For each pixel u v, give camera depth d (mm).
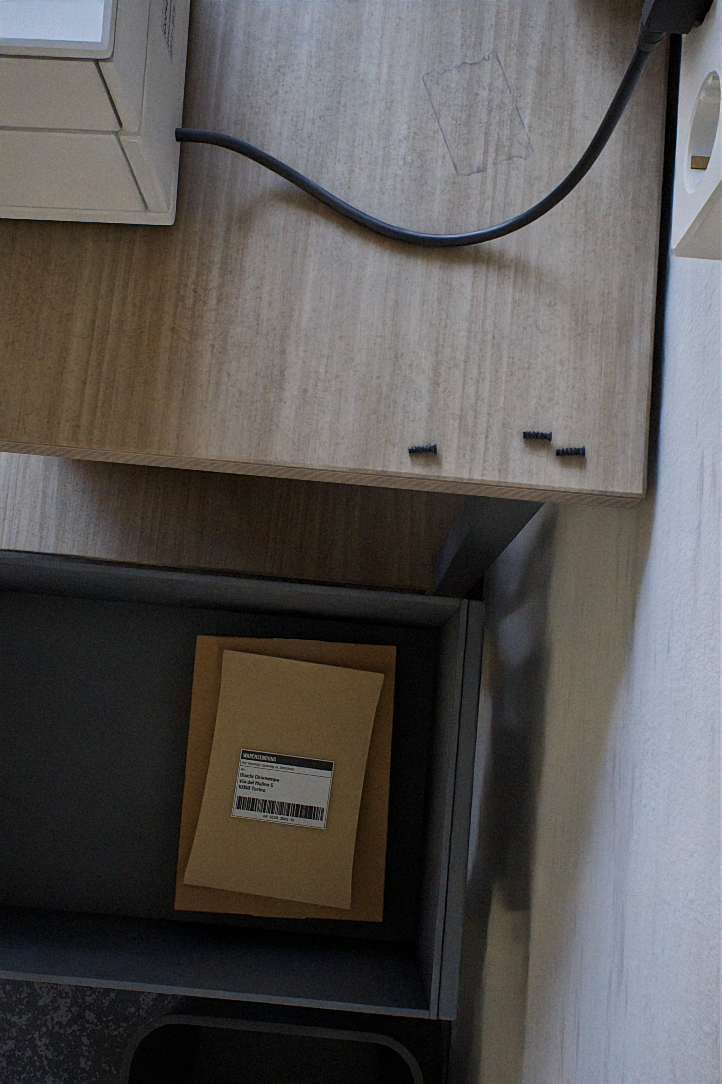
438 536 1242
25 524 1244
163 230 582
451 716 836
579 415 565
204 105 594
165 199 549
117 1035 1360
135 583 907
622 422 564
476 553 958
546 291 576
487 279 577
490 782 1144
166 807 1056
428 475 560
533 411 565
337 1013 1114
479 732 1288
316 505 1248
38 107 468
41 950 872
